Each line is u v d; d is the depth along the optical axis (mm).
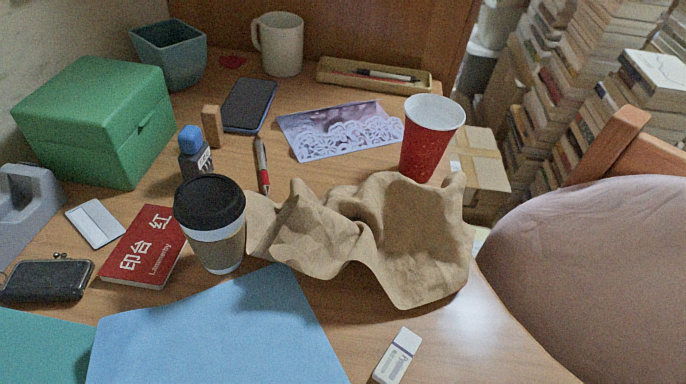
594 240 439
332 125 621
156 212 443
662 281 397
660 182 406
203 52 624
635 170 476
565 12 1341
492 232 574
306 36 749
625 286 417
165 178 502
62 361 310
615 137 464
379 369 345
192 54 609
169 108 537
